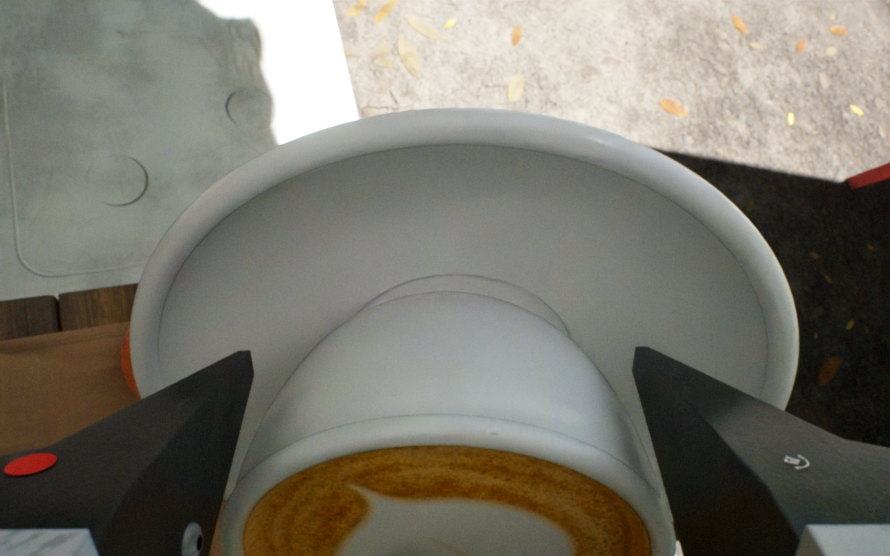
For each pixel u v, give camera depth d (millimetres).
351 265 149
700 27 1964
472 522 125
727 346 151
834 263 1842
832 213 1897
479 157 121
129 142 651
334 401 112
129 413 103
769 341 140
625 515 121
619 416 122
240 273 146
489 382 110
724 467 91
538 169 123
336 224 139
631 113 1784
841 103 2051
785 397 148
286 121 708
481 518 123
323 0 768
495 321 127
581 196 129
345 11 1607
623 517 122
